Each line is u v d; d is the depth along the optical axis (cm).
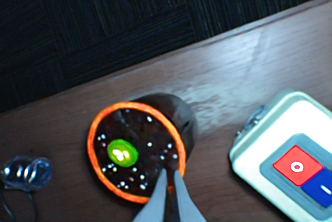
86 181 34.0
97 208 34.5
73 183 35.1
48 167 35.3
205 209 28.0
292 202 17.2
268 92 22.5
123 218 33.1
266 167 16.9
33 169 36.4
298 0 65.1
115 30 87.4
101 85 29.3
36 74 106.6
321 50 20.2
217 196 27.0
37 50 103.2
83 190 34.7
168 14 79.0
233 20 72.2
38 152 36.3
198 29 76.6
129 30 85.4
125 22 85.3
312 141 15.4
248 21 70.8
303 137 15.6
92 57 93.8
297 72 21.3
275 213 25.0
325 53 20.2
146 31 83.2
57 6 94.2
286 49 21.2
